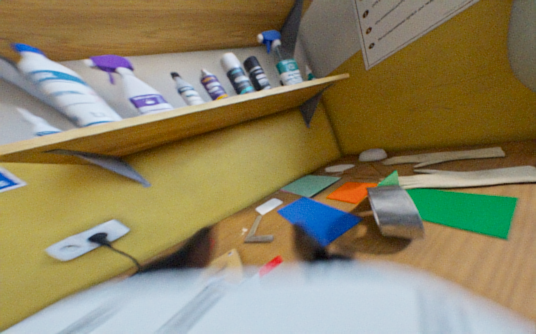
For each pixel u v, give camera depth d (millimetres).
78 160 360
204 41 476
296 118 734
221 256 350
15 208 381
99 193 449
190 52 496
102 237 416
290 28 524
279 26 531
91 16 312
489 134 435
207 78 406
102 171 444
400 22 428
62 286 444
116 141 333
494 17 327
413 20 409
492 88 384
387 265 213
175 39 432
